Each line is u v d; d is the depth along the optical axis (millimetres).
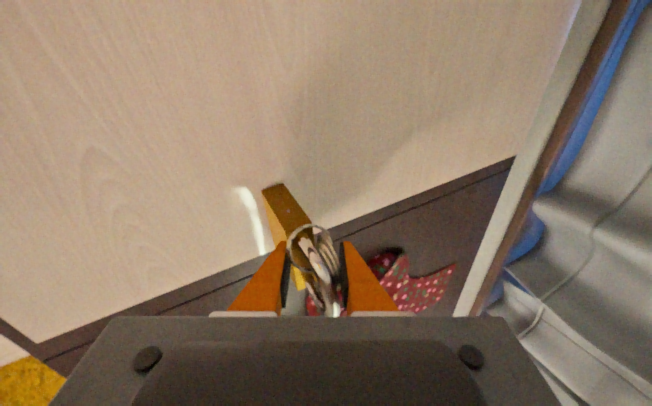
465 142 247
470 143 251
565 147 314
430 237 308
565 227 326
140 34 111
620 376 320
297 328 80
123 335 76
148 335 76
